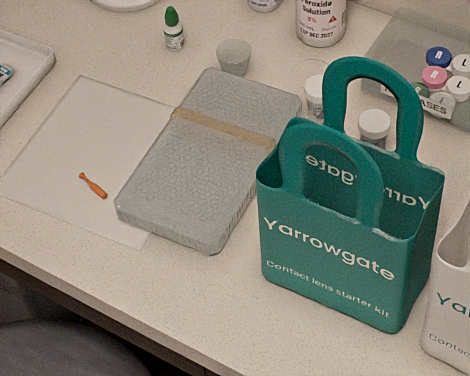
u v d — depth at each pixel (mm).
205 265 1113
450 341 989
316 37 1283
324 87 955
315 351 1042
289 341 1051
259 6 1334
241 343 1053
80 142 1228
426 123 1214
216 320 1071
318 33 1277
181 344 1062
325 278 1032
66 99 1272
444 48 1261
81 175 1189
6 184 1197
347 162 1021
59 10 1371
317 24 1266
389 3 1311
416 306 1066
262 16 1340
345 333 1052
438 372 1019
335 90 950
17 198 1183
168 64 1298
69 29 1348
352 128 1216
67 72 1300
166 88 1273
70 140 1231
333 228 957
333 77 938
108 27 1345
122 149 1218
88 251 1133
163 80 1282
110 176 1194
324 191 1078
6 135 1243
